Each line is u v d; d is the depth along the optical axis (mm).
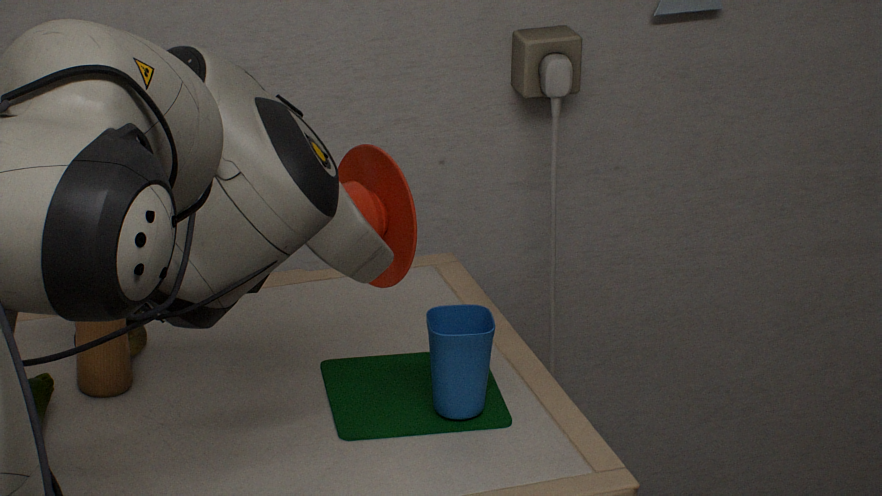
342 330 2018
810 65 2351
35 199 1042
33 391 1817
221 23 2076
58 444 1799
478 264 2311
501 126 2243
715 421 2533
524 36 2176
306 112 2153
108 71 1122
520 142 2260
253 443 1805
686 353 2471
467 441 1814
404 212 1716
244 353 1968
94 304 1053
